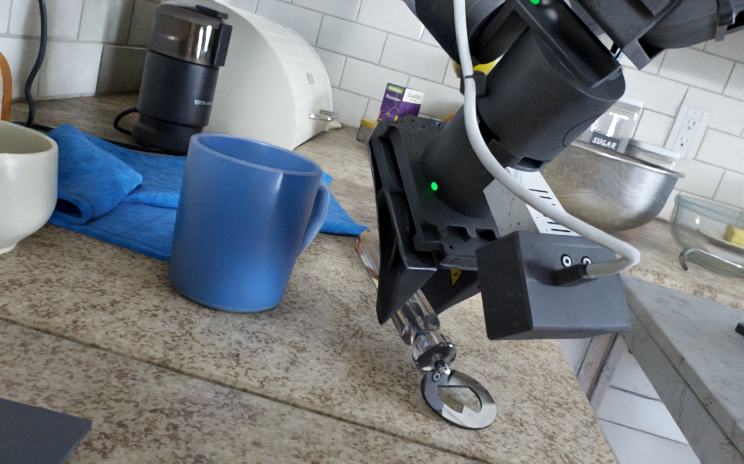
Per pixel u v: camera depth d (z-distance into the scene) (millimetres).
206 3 900
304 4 1452
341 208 718
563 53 295
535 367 452
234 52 914
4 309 328
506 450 335
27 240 414
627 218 1021
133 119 882
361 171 999
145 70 729
